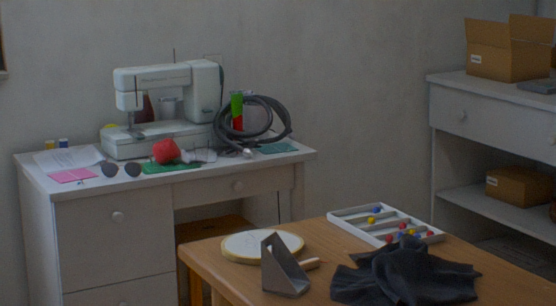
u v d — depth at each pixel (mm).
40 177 2671
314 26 3381
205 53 3200
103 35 3014
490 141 3342
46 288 2787
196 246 1944
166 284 2758
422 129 3726
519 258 3706
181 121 3016
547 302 1628
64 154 2921
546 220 3365
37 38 2915
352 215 2107
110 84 3062
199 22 3163
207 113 2953
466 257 1847
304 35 3370
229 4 3201
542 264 3638
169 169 2713
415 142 3724
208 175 2730
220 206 3363
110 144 2848
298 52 3374
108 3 2998
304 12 3349
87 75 3018
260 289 1714
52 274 2674
